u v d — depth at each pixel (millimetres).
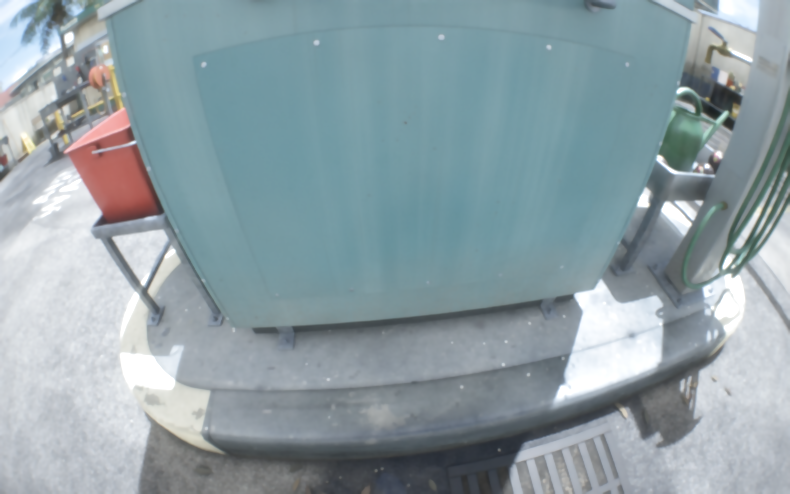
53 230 1369
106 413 628
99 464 492
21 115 3422
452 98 405
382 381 672
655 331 725
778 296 904
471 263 625
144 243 1251
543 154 478
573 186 528
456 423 597
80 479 423
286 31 318
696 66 4385
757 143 448
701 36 3891
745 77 3165
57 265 1112
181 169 413
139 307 791
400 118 417
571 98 415
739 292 792
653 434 623
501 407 617
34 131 4019
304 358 710
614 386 629
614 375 645
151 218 551
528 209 551
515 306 806
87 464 473
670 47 348
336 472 628
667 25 322
